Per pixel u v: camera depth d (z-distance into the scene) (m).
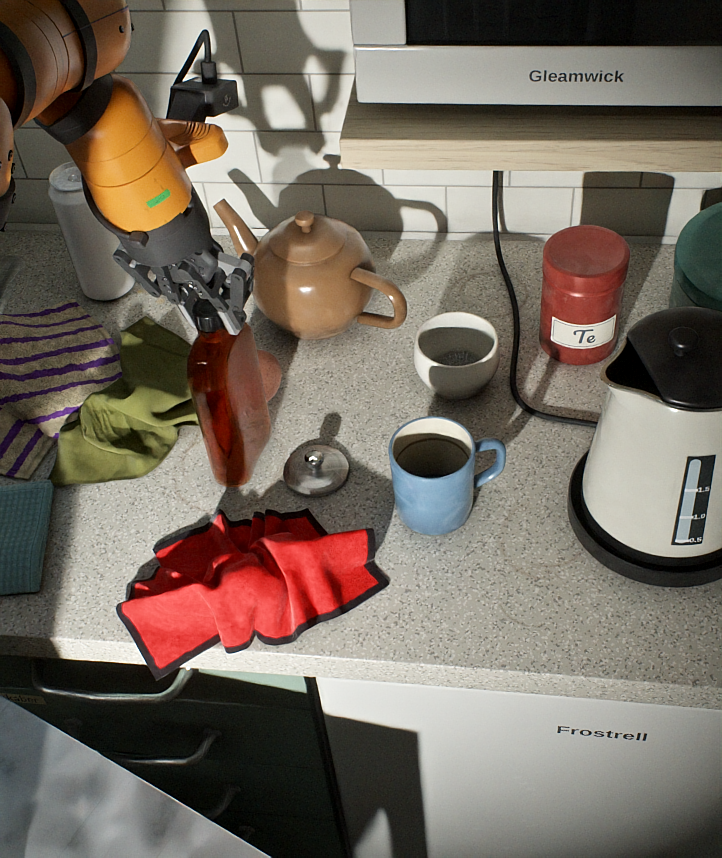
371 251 1.406
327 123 1.316
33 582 1.091
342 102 1.292
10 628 1.071
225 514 1.143
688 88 0.813
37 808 0.979
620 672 0.993
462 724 1.118
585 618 1.031
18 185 1.444
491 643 1.021
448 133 0.851
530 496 1.130
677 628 1.018
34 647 1.077
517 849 1.331
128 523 1.145
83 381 1.265
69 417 1.234
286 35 1.239
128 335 1.305
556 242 1.193
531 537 1.096
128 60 1.288
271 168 1.374
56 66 0.678
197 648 1.038
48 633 1.064
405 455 1.109
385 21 0.808
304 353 1.292
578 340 1.217
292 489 1.153
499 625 1.033
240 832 1.449
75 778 0.994
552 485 1.137
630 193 1.336
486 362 1.181
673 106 0.851
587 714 1.071
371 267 1.268
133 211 0.881
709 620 1.021
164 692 1.132
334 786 1.375
